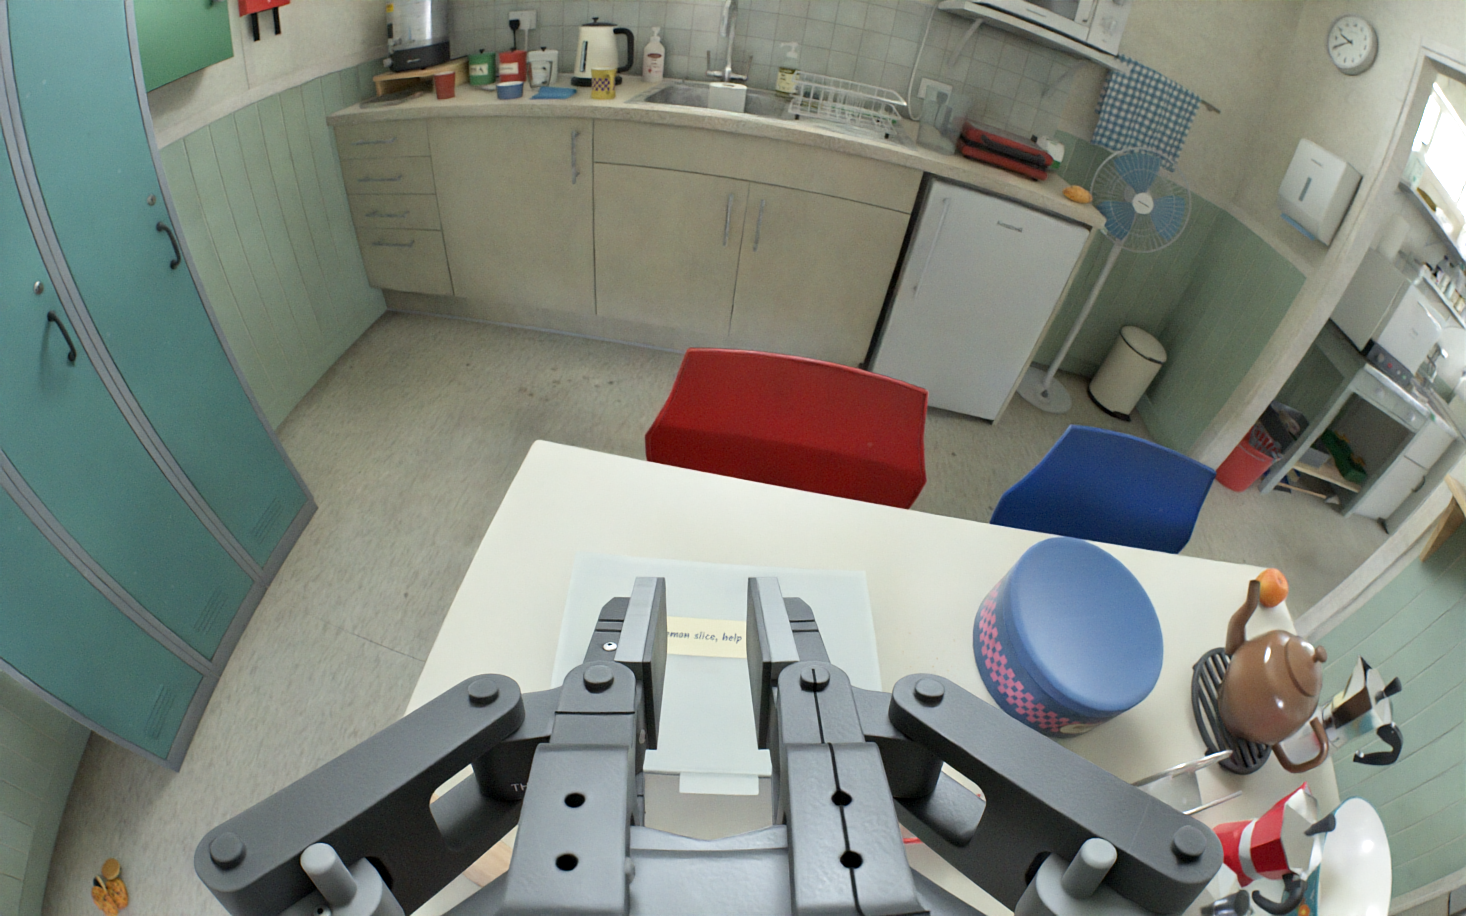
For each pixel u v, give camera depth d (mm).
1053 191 1363
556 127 1386
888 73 1596
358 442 1511
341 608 1130
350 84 1370
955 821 72
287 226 1333
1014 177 1367
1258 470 1775
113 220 486
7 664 280
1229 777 390
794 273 1647
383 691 1016
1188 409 1842
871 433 765
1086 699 387
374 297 1922
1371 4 498
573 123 1375
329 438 1503
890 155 1310
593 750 61
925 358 1768
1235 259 1557
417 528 1338
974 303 1590
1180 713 455
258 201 1170
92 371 516
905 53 1531
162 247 627
